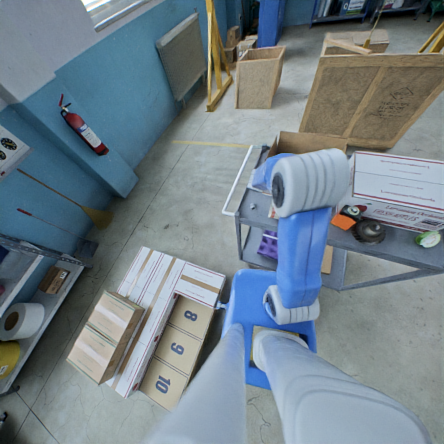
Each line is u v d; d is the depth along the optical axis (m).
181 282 1.265
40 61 1.100
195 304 1.299
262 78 2.250
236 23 3.406
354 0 3.105
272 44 2.796
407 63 1.097
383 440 0.122
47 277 1.577
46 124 1.246
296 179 0.188
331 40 1.313
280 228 0.278
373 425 0.127
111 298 1.185
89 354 1.044
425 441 0.117
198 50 2.750
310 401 0.142
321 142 0.601
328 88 1.425
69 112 1.295
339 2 3.356
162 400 1.068
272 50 2.288
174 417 0.063
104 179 1.852
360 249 0.581
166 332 1.251
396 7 2.959
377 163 0.584
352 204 0.583
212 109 2.747
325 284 1.165
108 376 1.030
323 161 0.184
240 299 0.523
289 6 3.671
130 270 1.399
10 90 1.020
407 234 0.576
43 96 1.177
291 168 0.189
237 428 0.072
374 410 0.130
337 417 0.133
